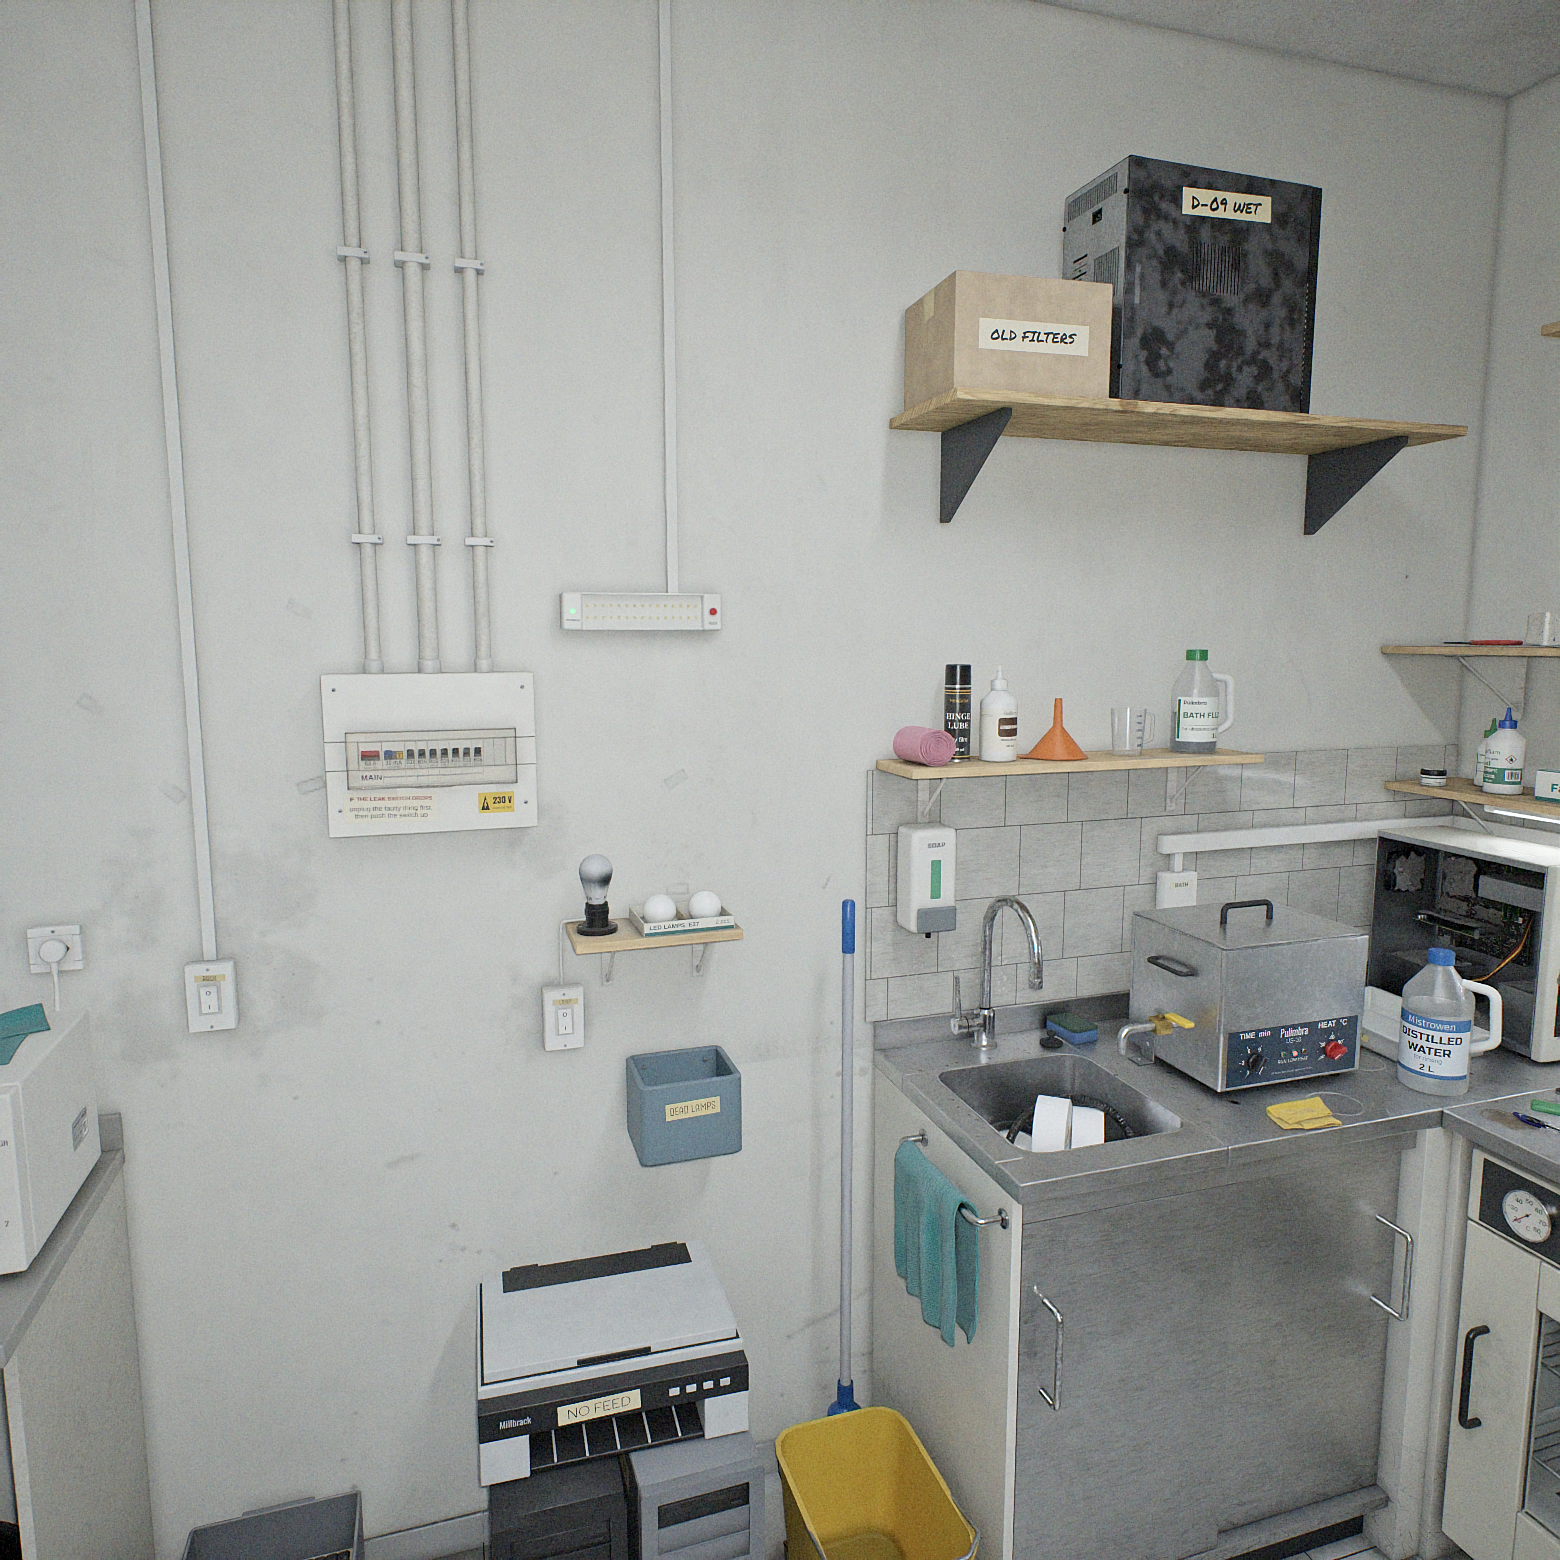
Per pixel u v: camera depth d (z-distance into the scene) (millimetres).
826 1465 2007
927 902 2079
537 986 1958
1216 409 1932
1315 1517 1956
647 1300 1846
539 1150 1996
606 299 1851
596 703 1929
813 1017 2138
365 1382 1947
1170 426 2020
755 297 1930
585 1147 2023
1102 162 2110
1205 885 2387
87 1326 1574
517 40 1759
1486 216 2419
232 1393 1877
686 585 1954
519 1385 1674
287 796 1789
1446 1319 1944
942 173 2011
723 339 1922
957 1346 1870
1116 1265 1744
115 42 1591
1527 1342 1808
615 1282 1898
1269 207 1975
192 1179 1815
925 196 2006
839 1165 2197
